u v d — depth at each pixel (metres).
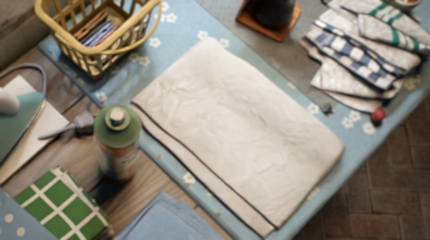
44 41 0.775
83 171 0.712
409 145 1.687
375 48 0.723
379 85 0.713
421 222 1.590
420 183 1.636
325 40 0.756
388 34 0.718
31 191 0.660
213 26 0.793
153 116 0.714
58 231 0.633
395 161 1.660
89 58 0.762
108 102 0.741
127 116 0.522
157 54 0.772
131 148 0.556
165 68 0.764
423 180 1.640
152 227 0.560
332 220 1.583
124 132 0.524
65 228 0.635
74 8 0.792
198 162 0.701
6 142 0.671
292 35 0.790
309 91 0.756
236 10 0.804
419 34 0.714
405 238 1.570
